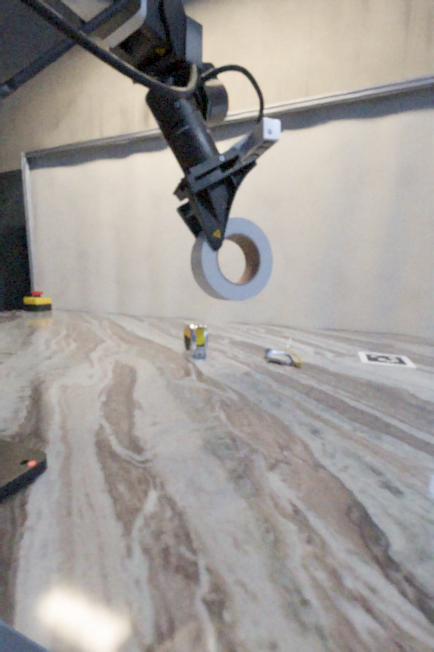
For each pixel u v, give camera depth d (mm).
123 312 1136
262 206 893
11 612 126
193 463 229
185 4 1008
